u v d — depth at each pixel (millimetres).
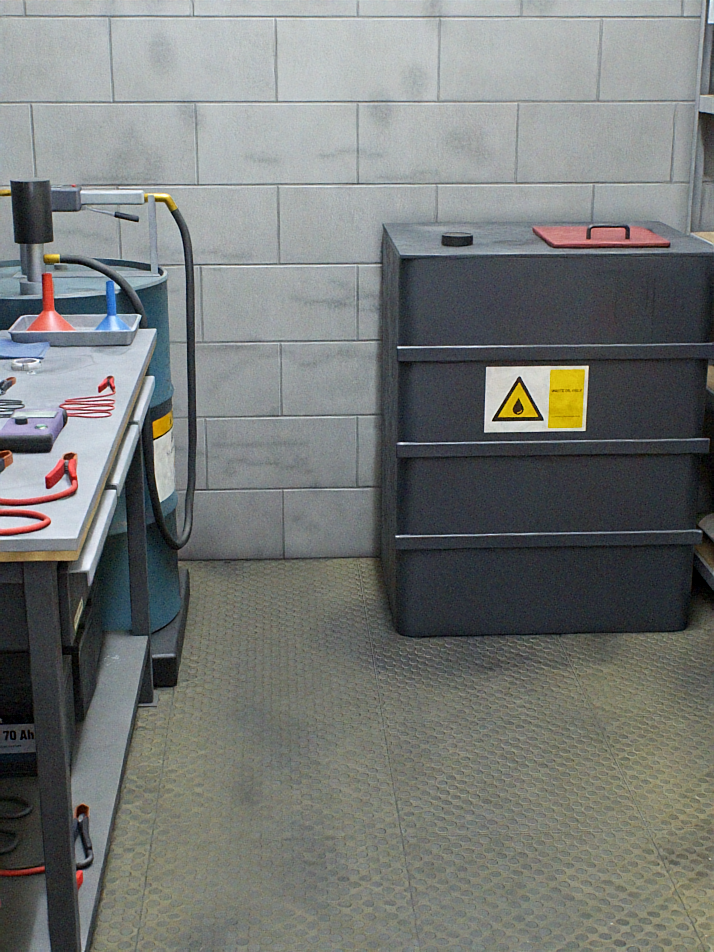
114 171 4031
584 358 3628
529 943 2556
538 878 2752
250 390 4241
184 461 4295
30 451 2303
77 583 2124
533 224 4066
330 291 4166
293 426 4282
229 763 3182
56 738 2041
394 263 3699
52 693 2020
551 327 3606
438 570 3785
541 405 3664
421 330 3589
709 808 2999
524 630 3851
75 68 3943
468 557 3779
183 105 3988
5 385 2682
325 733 3317
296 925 2607
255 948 2542
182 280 4133
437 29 3965
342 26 3949
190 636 3846
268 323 4185
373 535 4399
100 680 3169
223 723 3365
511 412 3665
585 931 2590
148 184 4047
